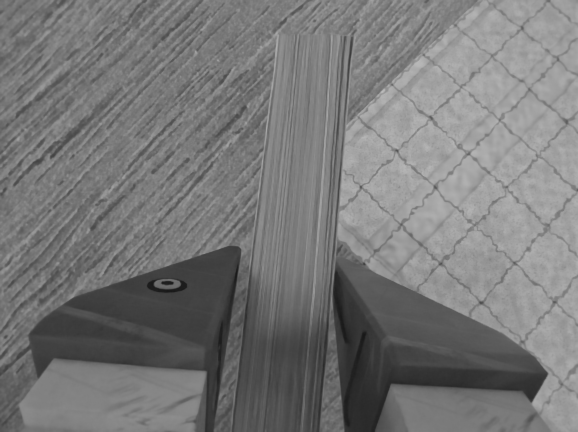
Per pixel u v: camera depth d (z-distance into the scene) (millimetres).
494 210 205
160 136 212
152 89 217
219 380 76
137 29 224
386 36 226
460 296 196
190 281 76
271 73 220
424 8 230
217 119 214
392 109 215
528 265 200
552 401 188
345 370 81
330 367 191
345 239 201
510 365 57
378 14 228
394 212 204
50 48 220
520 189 207
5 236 200
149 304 62
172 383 50
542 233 203
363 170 208
